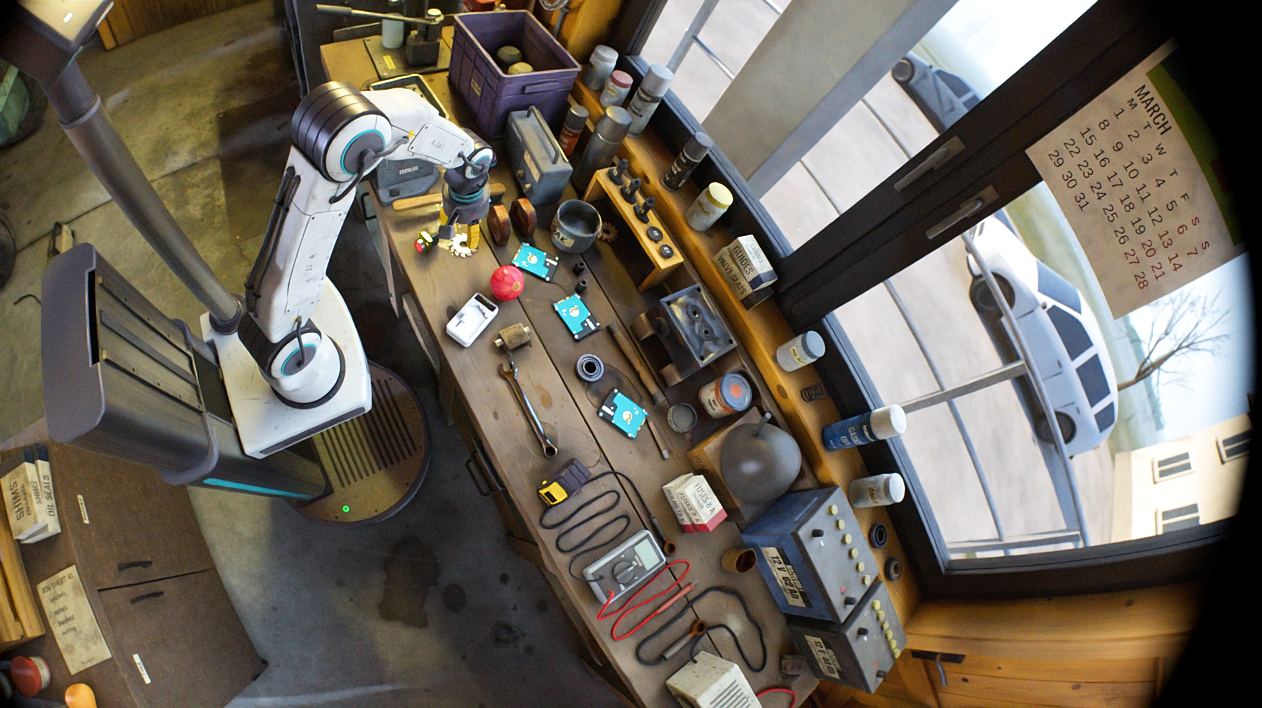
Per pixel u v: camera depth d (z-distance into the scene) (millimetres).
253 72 1864
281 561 1235
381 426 1307
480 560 1479
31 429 505
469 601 1411
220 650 847
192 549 993
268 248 438
